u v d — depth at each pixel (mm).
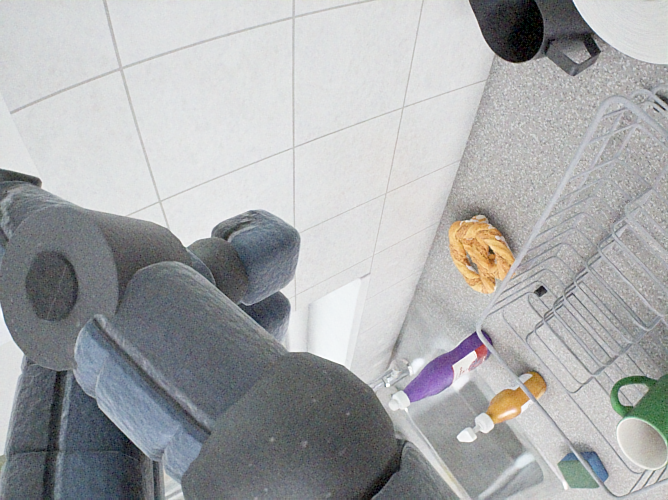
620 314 574
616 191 510
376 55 470
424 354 1132
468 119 659
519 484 1079
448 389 1434
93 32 295
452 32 505
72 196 384
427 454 1402
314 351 1321
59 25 275
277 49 399
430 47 505
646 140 446
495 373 900
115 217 51
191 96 385
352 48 446
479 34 533
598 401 670
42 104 309
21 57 274
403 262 894
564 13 397
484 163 692
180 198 463
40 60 284
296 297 753
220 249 87
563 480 825
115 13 294
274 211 565
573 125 525
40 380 56
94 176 384
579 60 476
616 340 596
